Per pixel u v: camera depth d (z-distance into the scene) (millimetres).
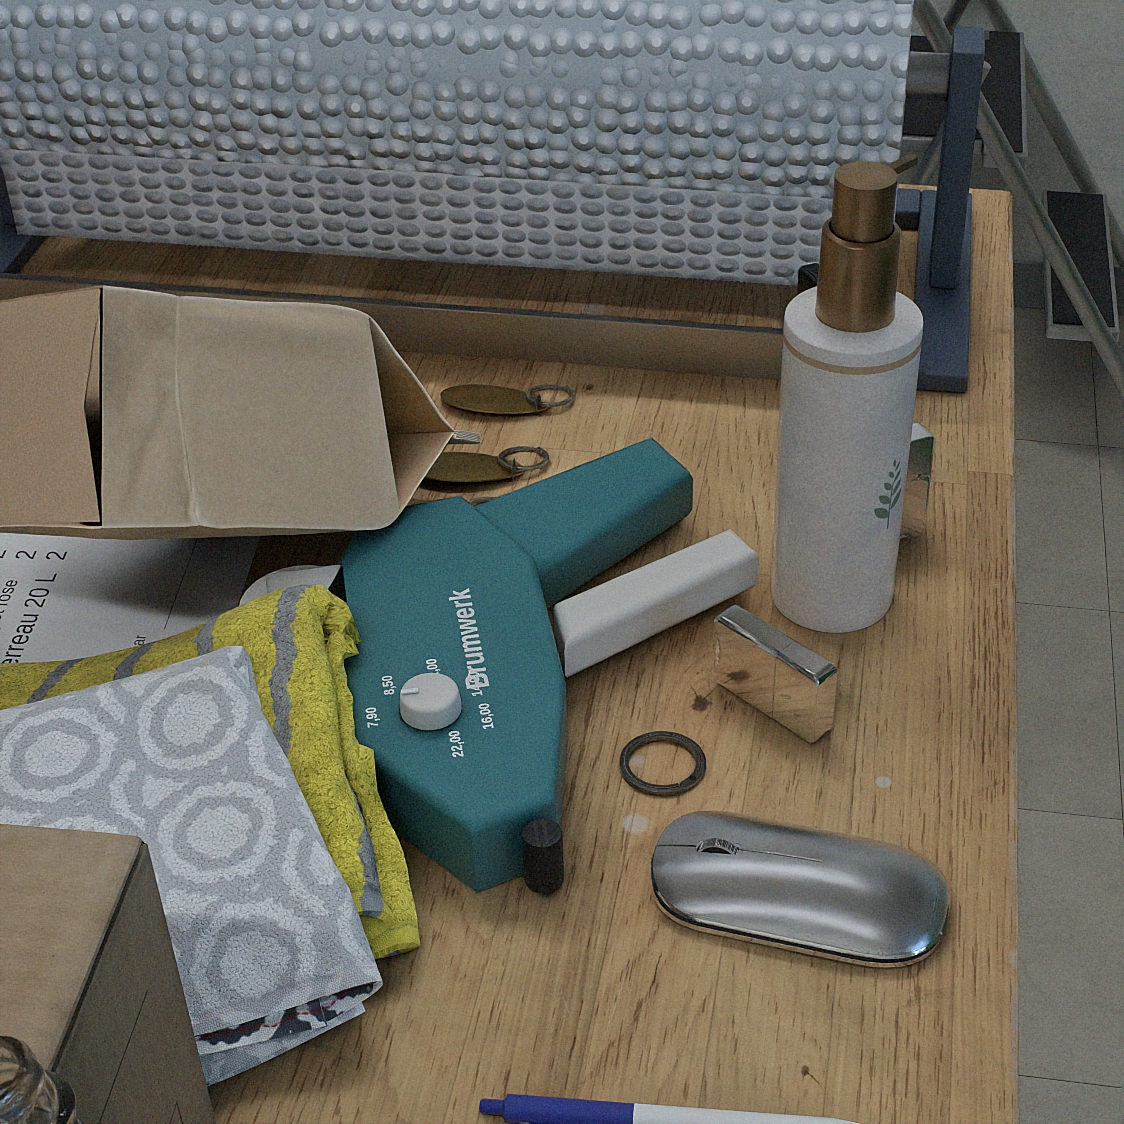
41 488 728
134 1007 527
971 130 965
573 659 787
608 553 845
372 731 729
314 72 943
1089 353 2601
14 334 739
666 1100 639
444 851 712
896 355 738
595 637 788
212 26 946
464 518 833
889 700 790
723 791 752
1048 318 2266
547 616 782
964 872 715
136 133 979
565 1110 627
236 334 754
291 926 648
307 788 693
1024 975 1769
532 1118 628
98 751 696
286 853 660
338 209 1087
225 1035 639
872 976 678
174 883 655
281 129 962
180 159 989
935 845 726
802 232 951
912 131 2172
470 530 826
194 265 1090
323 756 698
